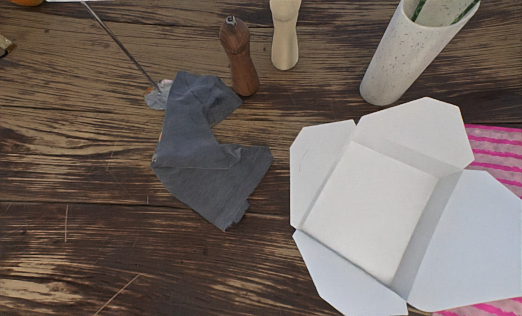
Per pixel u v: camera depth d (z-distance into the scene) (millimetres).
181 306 348
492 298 247
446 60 442
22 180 436
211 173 399
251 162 406
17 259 393
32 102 489
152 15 545
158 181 414
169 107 437
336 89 445
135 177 420
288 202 382
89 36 537
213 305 345
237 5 536
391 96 396
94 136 455
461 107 411
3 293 379
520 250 254
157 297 355
